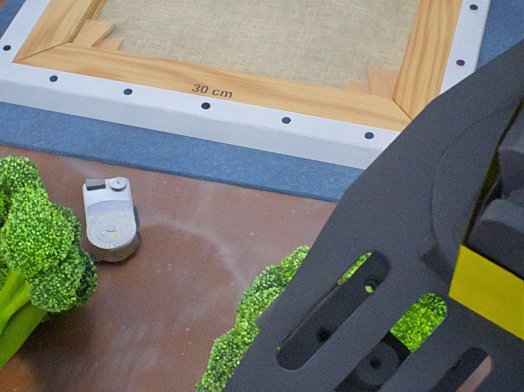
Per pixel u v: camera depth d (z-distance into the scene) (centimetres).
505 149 13.3
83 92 71.1
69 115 72.7
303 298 24.2
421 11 75.5
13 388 59.7
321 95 70.4
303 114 69.3
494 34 76.7
